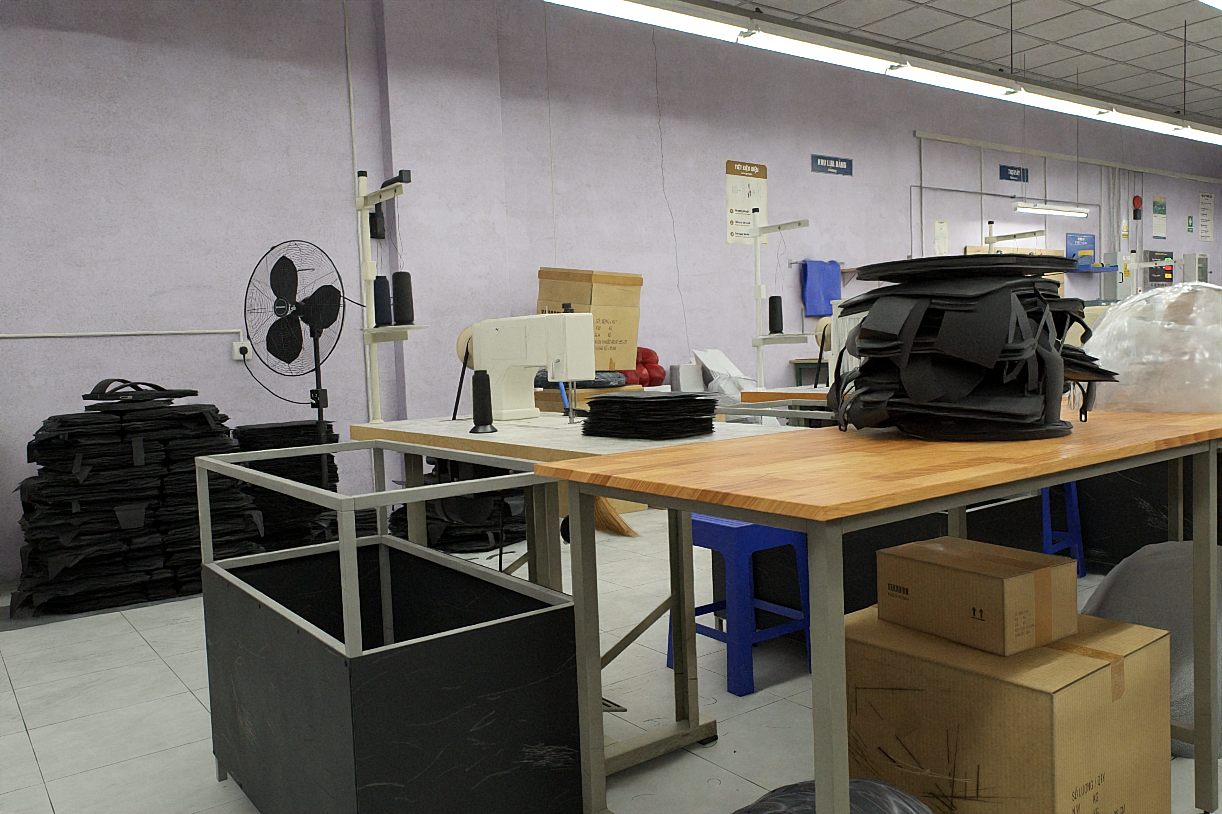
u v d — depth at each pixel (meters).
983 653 1.678
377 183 5.252
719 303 6.813
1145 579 2.315
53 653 3.174
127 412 4.052
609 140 6.188
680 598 2.244
